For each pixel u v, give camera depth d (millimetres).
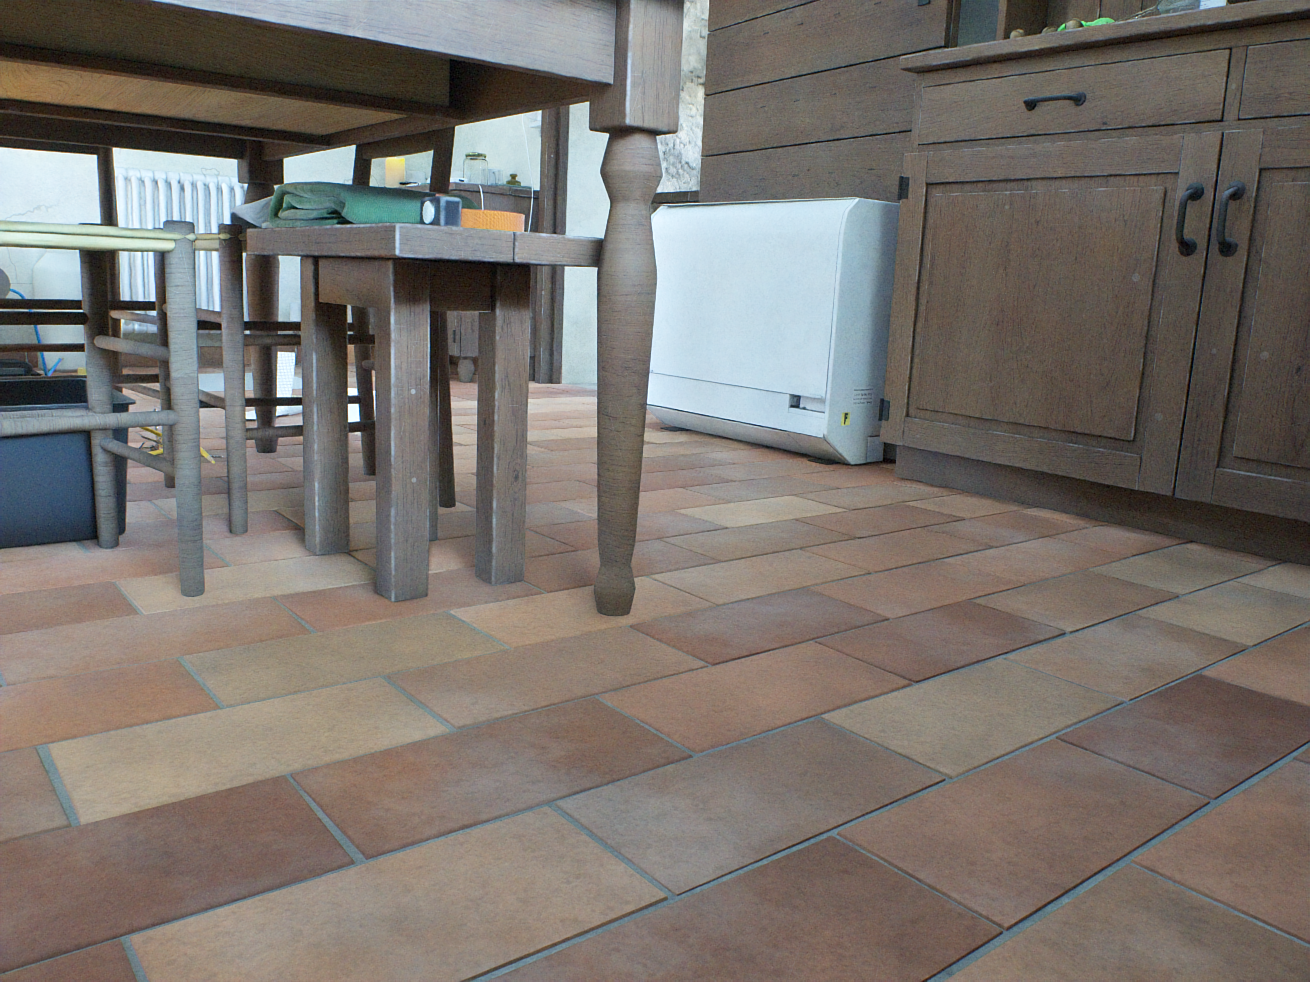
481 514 1366
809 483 2191
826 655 1162
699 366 2674
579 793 831
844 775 876
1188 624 1336
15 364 2995
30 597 1222
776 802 825
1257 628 1331
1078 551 1706
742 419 2569
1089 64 1842
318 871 699
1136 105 1779
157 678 1008
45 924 624
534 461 2296
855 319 2345
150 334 3970
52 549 1432
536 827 769
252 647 1102
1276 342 1624
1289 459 1624
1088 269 1860
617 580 1253
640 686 1048
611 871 716
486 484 1349
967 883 720
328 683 1019
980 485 2151
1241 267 1653
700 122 5448
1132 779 890
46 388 1697
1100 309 1849
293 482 1953
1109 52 1811
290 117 1606
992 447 2044
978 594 1430
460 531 1641
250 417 2690
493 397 1315
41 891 657
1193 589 1506
